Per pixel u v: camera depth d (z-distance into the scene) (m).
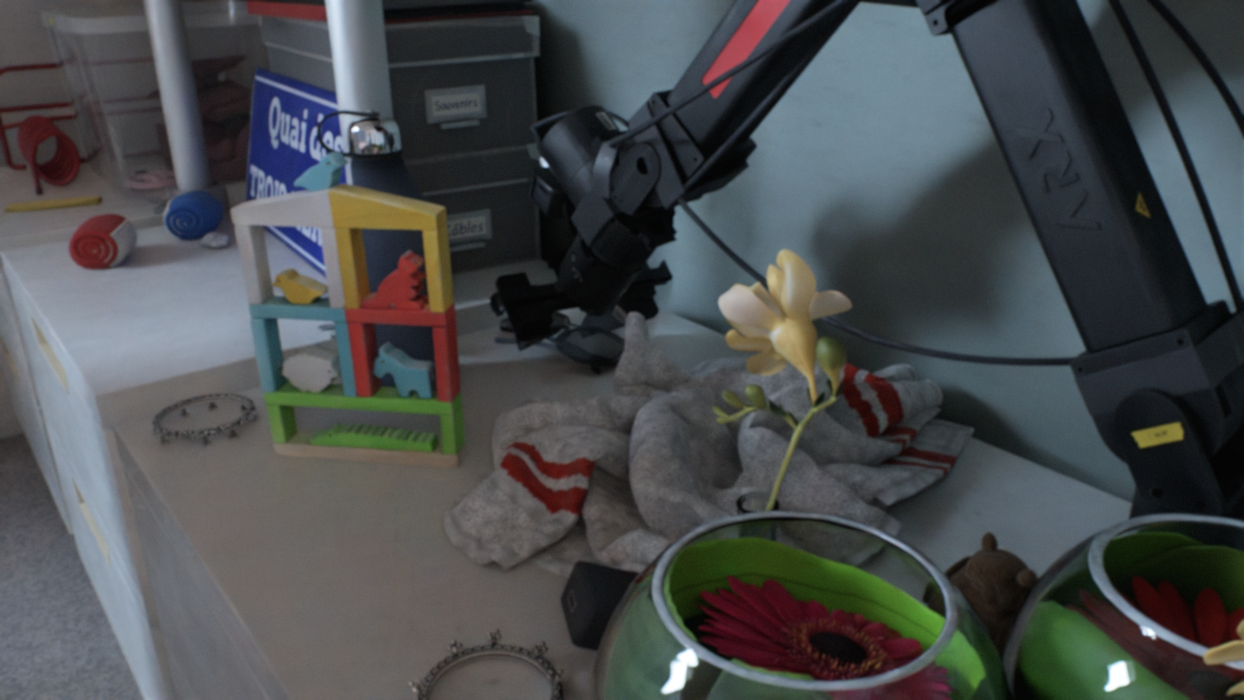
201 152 1.375
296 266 1.174
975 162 0.745
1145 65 0.522
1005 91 0.517
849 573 0.449
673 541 0.531
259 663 0.539
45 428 1.414
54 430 1.258
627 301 0.877
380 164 0.766
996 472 0.694
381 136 0.759
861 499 0.629
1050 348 0.732
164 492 0.689
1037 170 0.517
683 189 0.676
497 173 1.116
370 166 0.765
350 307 0.678
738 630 0.389
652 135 0.688
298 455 0.733
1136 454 0.507
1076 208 0.508
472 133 1.089
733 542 0.441
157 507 0.702
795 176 0.894
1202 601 0.419
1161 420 0.494
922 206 0.792
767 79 0.629
